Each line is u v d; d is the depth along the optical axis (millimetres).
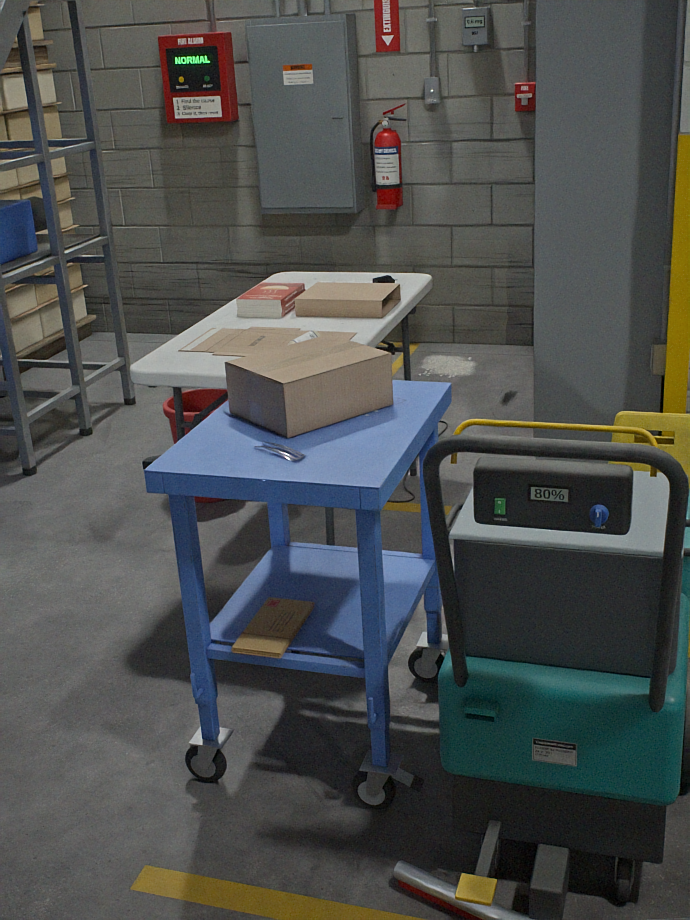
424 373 5227
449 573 1828
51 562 3598
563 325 3885
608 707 1907
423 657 2792
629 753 1929
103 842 2345
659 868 2183
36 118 4211
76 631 3176
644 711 1889
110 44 5624
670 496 1612
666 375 3597
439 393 2502
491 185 5315
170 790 2492
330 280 3898
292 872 2231
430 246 5516
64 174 5850
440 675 2004
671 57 3456
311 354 2420
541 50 3564
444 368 5293
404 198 5464
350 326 3309
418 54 5187
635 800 1968
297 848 2295
